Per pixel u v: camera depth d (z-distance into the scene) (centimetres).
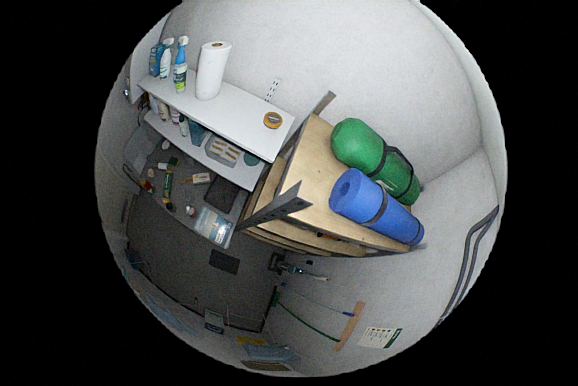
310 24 27.1
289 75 46.0
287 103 56.9
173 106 34.9
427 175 62.6
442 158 49.0
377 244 45.5
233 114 46.5
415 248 53.6
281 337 72.4
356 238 41.9
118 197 45.3
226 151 73.6
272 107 56.6
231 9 18.7
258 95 56.1
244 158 74.3
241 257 160.7
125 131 45.0
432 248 43.0
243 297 131.0
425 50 17.6
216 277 128.8
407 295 36.4
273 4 19.7
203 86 35.9
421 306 20.8
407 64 27.2
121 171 50.7
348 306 64.1
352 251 81.9
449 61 12.3
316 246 72.9
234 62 42.9
